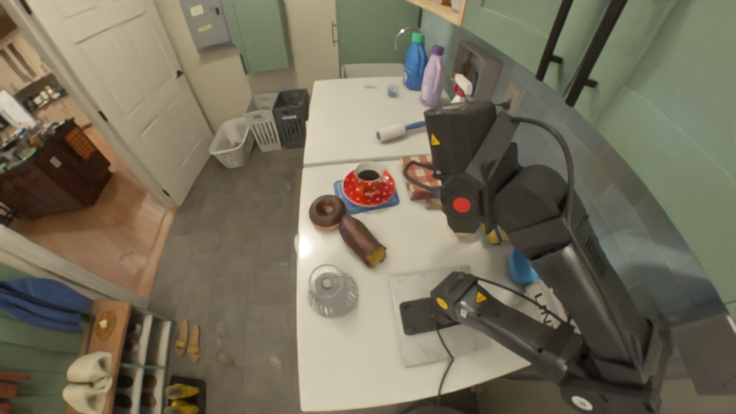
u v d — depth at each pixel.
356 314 0.488
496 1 0.314
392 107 0.986
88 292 0.814
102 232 1.605
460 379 0.399
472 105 0.195
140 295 1.263
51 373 0.468
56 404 0.432
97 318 0.767
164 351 1.054
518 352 0.256
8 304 0.360
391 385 0.397
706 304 0.171
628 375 0.111
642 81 0.133
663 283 0.266
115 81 0.972
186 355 1.118
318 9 1.537
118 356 0.701
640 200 0.324
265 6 1.299
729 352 0.101
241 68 1.826
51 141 1.221
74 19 0.581
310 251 0.577
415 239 0.604
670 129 0.114
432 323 0.457
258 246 1.640
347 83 1.133
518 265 0.550
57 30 0.515
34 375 0.392
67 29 0.563
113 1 0.760
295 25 1.616
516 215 0.183
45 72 1.963
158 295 1.332
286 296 1.431
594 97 0.190
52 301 0.543
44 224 1.586
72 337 0.636
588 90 0.196
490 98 0.853
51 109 2.355
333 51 1.872
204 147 2.117
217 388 1.030
